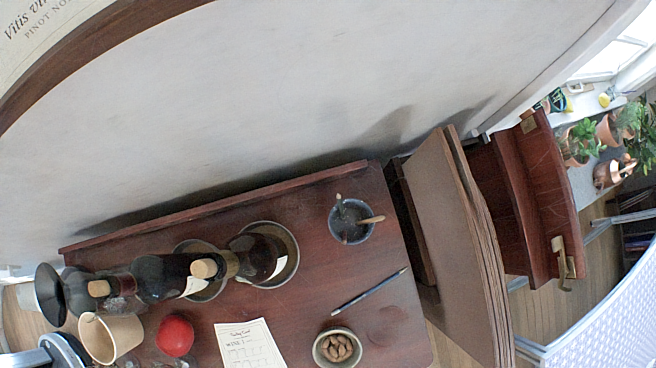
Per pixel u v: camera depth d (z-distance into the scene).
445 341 1.241
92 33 0.103
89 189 0.367
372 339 0.525
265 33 0.207
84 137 0.238
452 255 0.448
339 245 0.561
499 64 0.356
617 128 0.654
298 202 0.577
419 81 0.366
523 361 1.184
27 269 0.913
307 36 0.226
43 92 0.114
